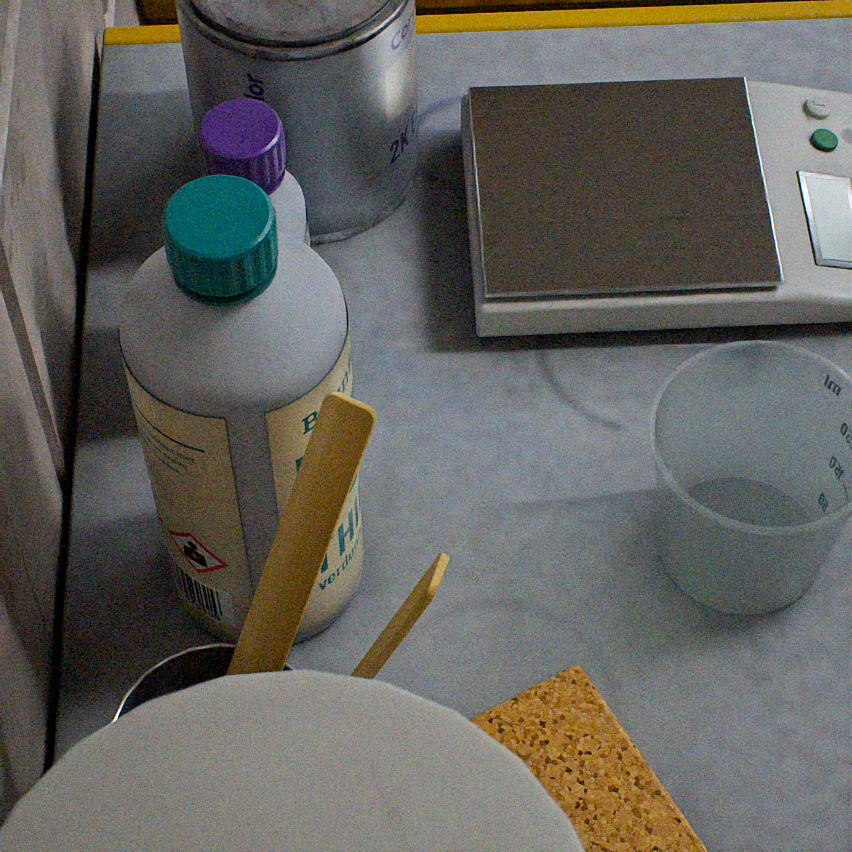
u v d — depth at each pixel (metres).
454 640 0.809
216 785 0.300
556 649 0.806
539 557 0.831
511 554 0.832
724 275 0.876
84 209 0.957
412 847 0.294
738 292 0.878
